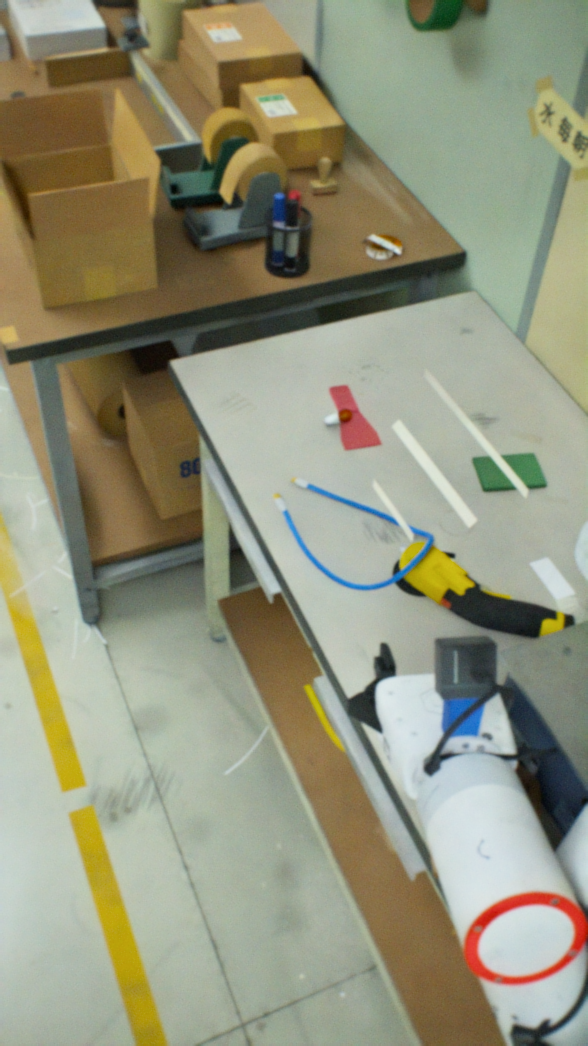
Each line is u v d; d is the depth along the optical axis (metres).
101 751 2.035
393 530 1.457
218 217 1.844
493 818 0.681
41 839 1.907
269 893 1.856
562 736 1.046
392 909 1.684
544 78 1.519
